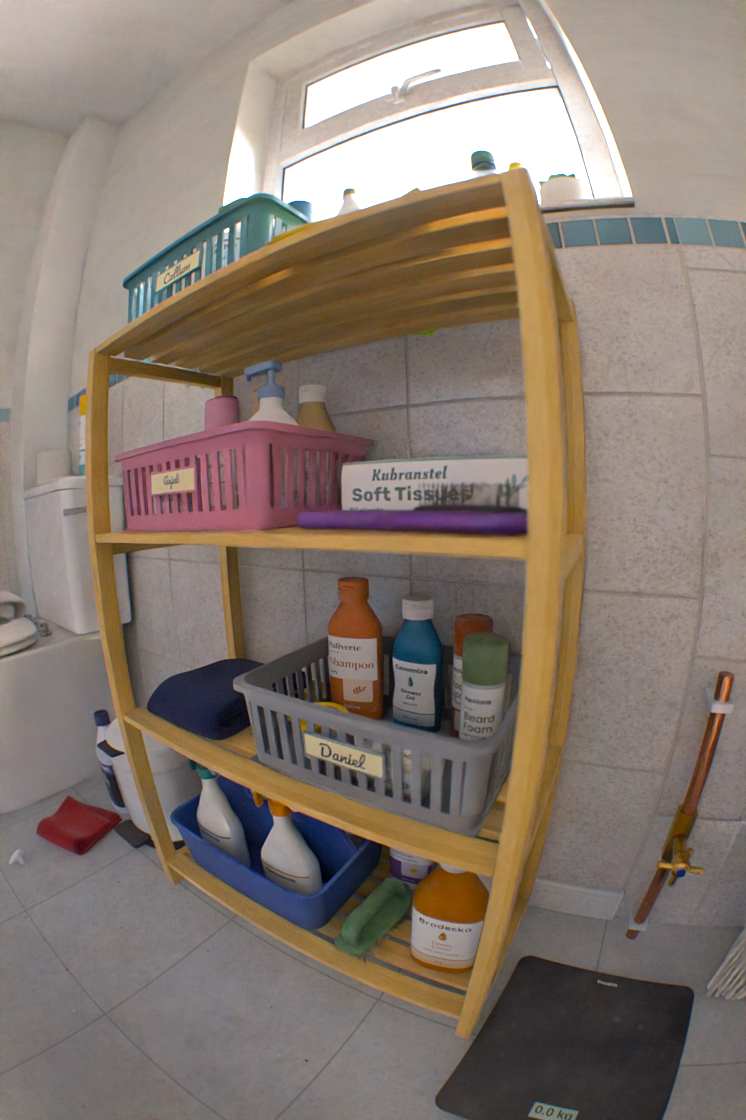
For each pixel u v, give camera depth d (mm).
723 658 451
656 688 503
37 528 984
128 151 933
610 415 483
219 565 872
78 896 587
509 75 477
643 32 234
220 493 459
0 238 877
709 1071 195
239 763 502
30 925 476
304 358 693
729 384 395
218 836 637
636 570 499
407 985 440
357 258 359
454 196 254
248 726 588
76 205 974
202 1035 368
